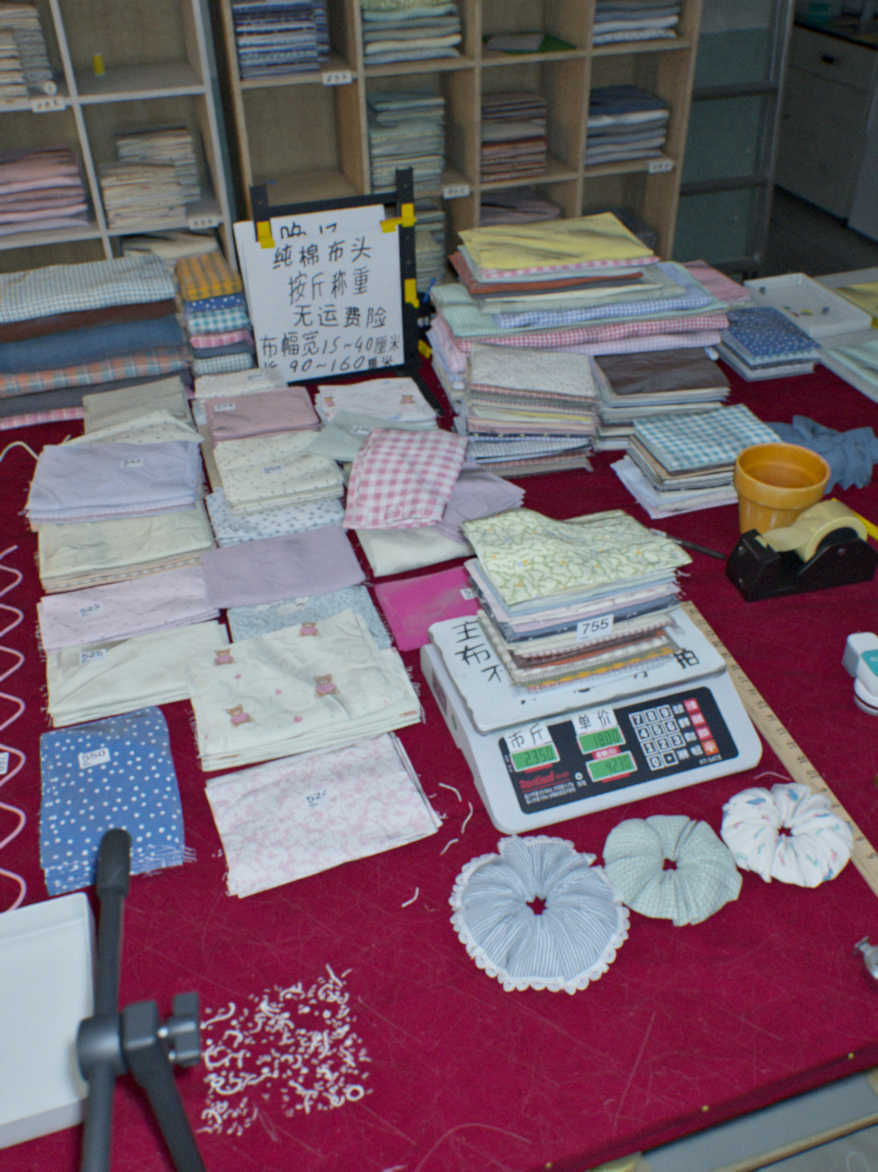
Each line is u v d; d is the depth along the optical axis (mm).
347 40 2912
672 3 3089
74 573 1582
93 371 1992
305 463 1724
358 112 2959
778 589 1545
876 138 4574
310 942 1111
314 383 2126
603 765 1251
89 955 1053
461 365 1957
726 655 1451
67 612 1521
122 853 782
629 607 1217
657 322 1970
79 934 1120
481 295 1874
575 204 3321
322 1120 963
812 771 1280
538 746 1252
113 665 1416
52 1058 1011
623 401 1838
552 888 1127
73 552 1613
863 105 4602
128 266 2005
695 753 1268
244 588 1524
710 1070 994
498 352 1848
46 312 1895
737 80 3606
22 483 1853
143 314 1954
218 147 2878
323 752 1315
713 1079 987
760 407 2022
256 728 1298
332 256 1985
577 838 1213
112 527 1666
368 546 1654
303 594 1521
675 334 2000
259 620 1487
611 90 3369
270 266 1959
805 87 4944
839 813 1228
